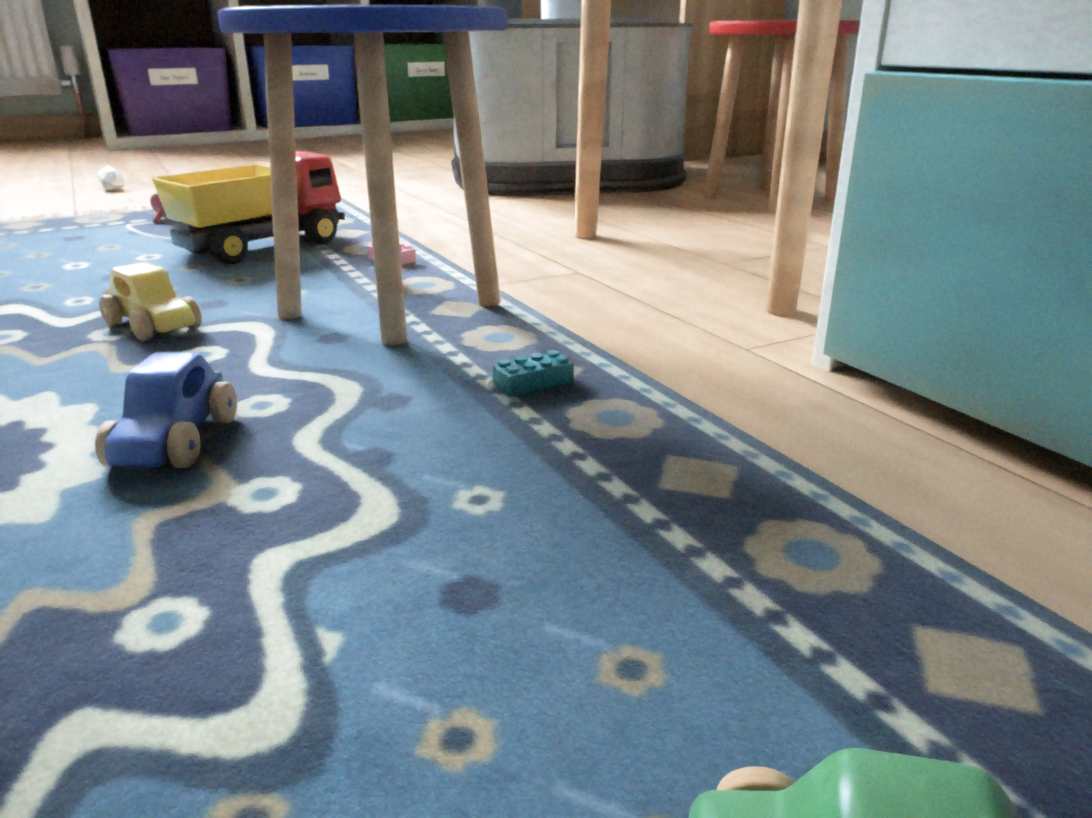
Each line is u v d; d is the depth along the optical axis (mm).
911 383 666
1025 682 390
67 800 335
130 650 416
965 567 485
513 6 3001
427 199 1561
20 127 2441
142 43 2498
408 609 444
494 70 1502
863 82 649
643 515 527
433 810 329
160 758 354
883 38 648
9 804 333
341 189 1666
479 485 563
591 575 469
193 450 587
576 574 470
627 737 362
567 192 1594
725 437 637
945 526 528
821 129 841
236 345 820
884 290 671
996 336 593
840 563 478
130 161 2049
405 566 480
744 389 731
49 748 360
